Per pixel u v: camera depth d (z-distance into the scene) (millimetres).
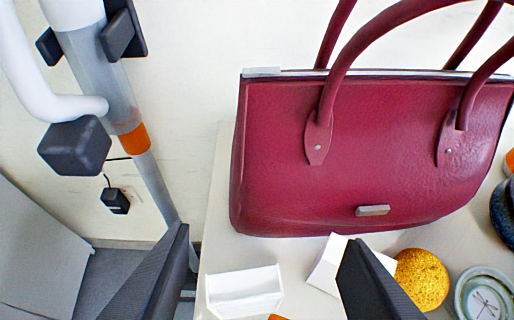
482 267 301
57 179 654
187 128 506
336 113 222
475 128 233
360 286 58
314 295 307
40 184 676
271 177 252
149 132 515
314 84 200
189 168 613
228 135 448
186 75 411
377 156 244
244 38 363
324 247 257
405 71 208
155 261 52
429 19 334
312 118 221
